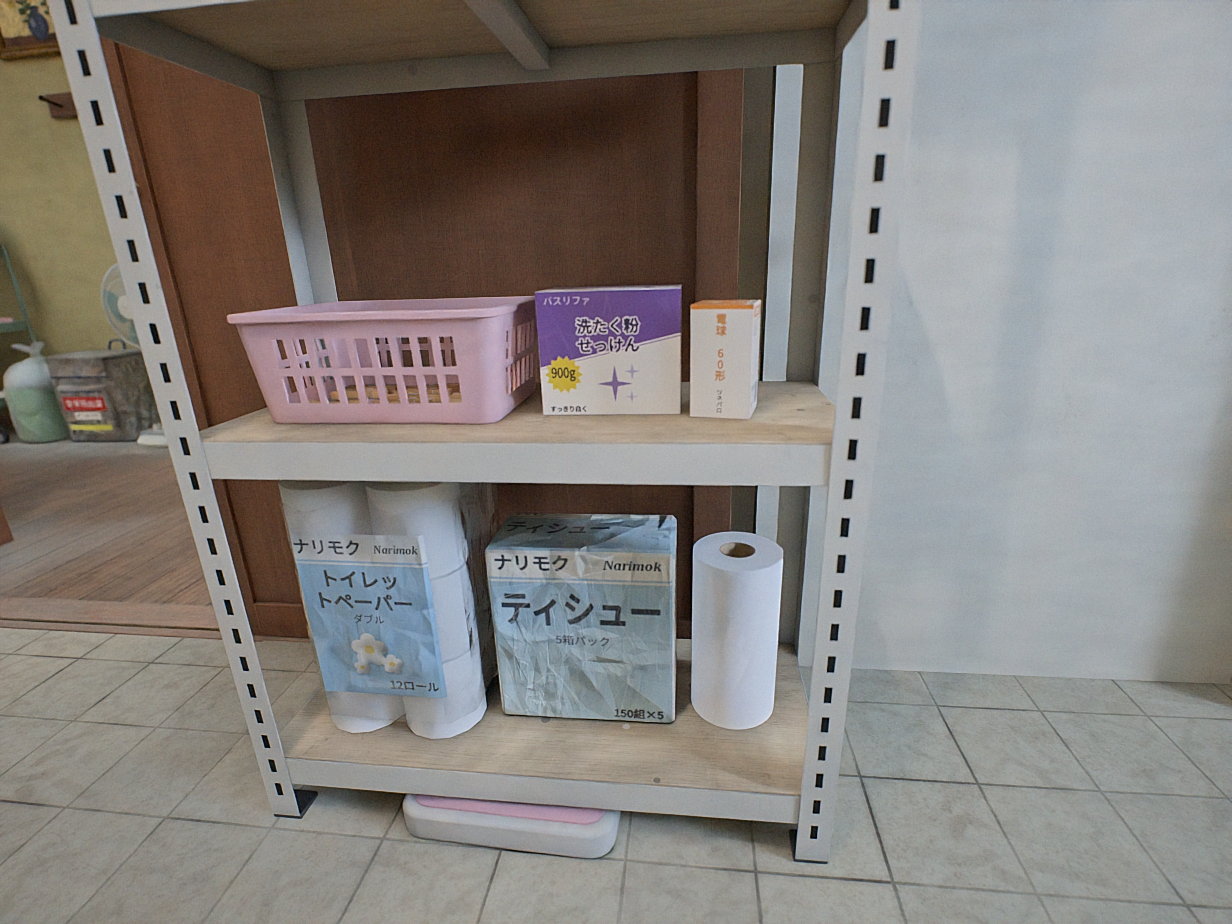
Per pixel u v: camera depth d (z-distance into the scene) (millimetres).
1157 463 878
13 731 959
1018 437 890
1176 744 862
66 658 1142
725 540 787
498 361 633
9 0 2338
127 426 2604
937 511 940
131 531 1704
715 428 608
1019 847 722
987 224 805
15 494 2029
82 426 2601
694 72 801
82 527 1742
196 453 630
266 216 930
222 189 924
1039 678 1006
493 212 889
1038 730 897
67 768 884
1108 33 724
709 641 758
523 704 808
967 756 856
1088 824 747
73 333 2785
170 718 979
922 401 889
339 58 735
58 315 2764
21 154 2542
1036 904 658
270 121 775
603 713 798
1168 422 858
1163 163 759
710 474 574
